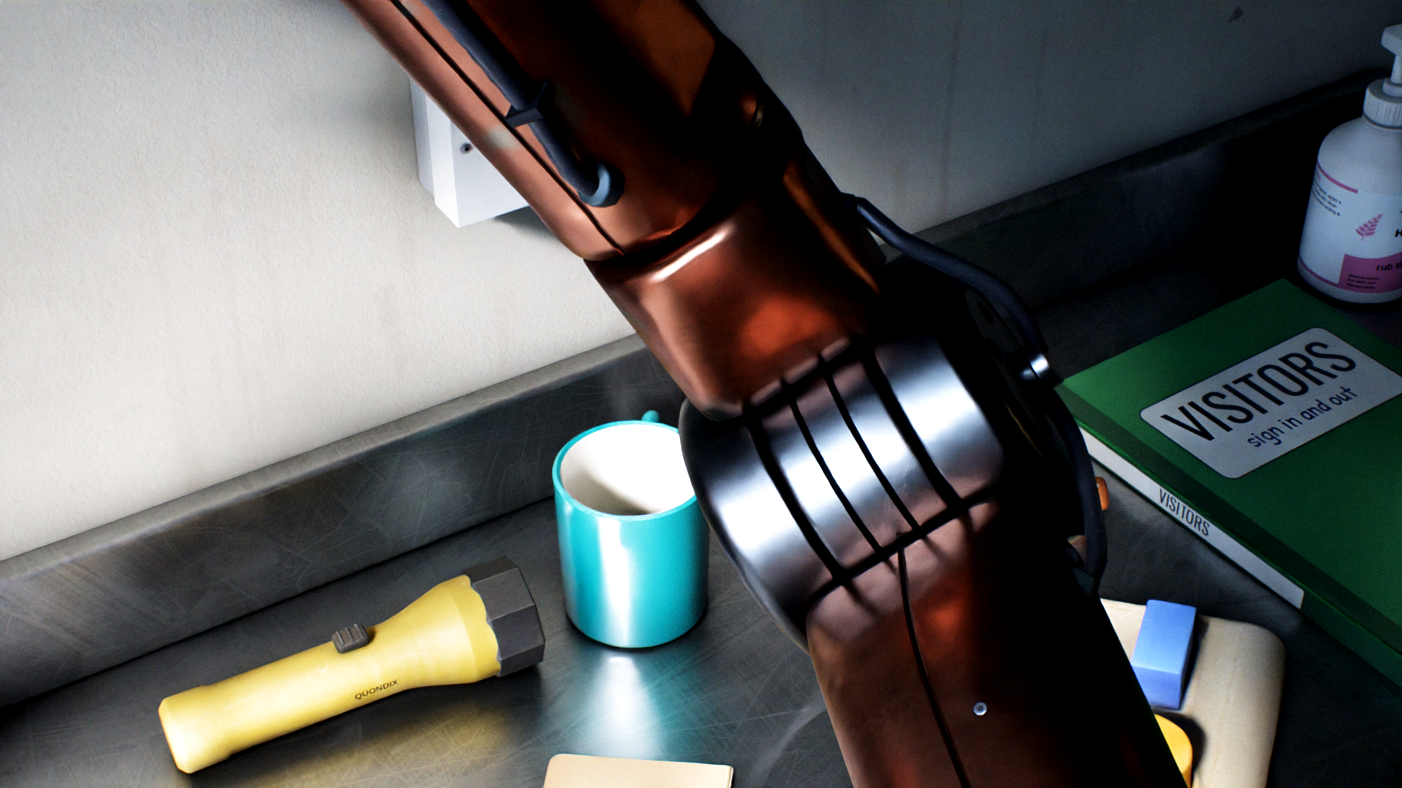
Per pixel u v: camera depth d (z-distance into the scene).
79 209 0.978
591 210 0.585
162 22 0.952
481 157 1.027
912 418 0.600
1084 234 1.348
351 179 1.050
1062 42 1.275
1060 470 0.612
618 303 0.606
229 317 1.054
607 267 0.606
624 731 1.067
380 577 1.161
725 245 0.584
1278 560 1.141
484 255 1.120
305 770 1.048
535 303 1.157
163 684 1.096
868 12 1.178
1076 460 0.617
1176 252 1.410
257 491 1.096
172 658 1.111
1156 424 1.236
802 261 0.591
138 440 1.063
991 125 1.279
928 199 1.283
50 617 1.065
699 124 0.581
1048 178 1.332
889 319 0.613
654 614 1.098
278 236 1.044
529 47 0.548
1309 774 1.042
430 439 1.140
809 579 0.615
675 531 1.069
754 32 1.141
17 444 1.026
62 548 1.060
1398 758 1.050
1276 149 1.410
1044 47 1.268
